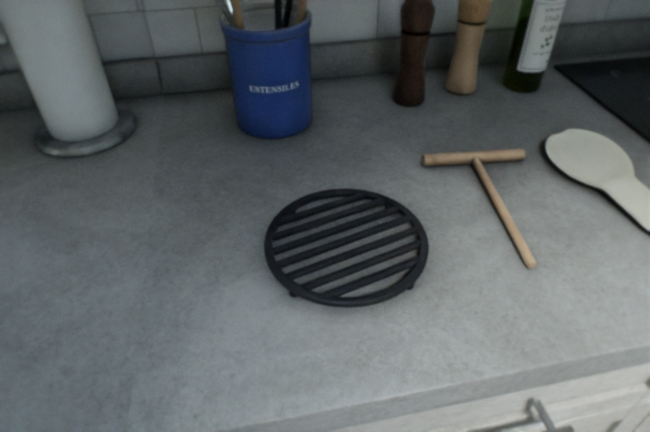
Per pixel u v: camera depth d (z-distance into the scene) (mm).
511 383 445
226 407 408
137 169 665
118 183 642
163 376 430
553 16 740
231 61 665
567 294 497
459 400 445
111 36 767
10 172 662
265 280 514
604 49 947
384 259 514
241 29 617
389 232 568
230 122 758
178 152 696
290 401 412
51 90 643
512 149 669
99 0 730
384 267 527
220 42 803
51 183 643
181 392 418
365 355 445
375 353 447
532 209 598
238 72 665
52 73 629
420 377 428
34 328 468
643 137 717
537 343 454
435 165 663
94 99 678
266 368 436
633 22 921
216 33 792
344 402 411
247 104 691
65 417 401
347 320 475
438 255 540
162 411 405
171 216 592
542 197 616
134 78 799
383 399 414
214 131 738
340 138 721
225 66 818
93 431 392
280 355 446
